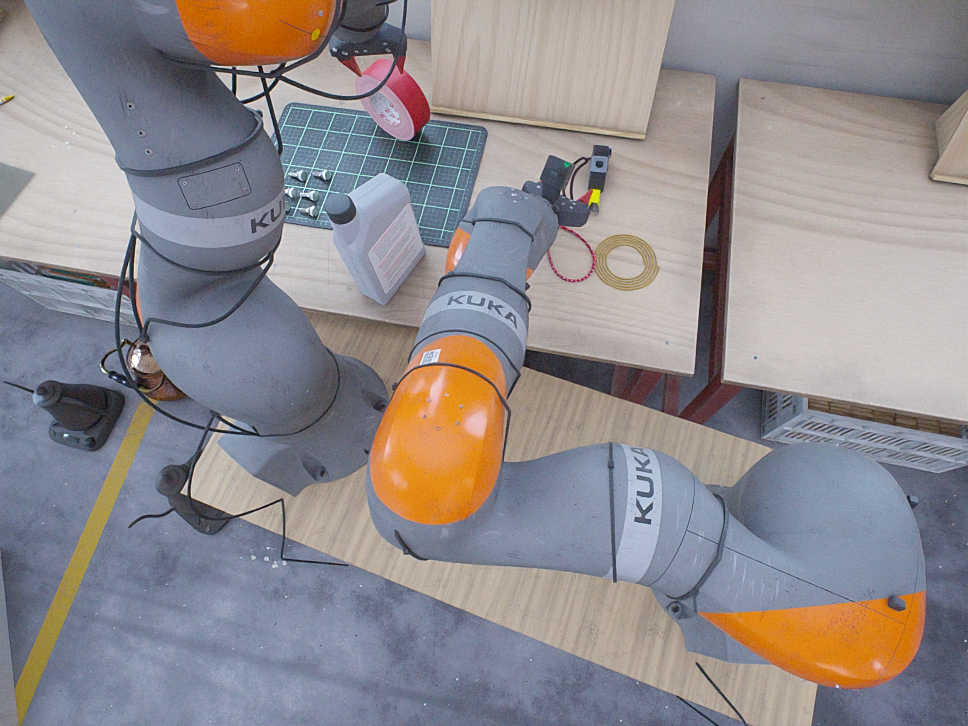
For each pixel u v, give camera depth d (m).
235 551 1.650
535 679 1.501
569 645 0.891
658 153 1.149
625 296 1.029
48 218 1.141
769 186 1.109
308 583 1.610
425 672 1.516
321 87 1.250
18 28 1.364
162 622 1.583
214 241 0.523
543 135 1.176
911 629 0.514
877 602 0.506
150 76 0.437
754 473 0.638
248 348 0.635
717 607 0.532
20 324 1.960
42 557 1.660
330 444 0.918
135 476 1.743
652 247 1.066
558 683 1.495
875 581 0.508
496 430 0.533
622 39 1.057
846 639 0.505
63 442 1.766
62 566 1.649
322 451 0.922
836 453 0.586
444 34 1.111
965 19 1.029
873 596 0.506
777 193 1.103
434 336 0.621
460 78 1.157
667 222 1.086
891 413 1.596
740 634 0.541
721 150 1.446
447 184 1.133
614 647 0.888
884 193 1.095
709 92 1.206
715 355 1.159
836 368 0.964
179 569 1.636
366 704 1.491
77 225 1.132
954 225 1.063
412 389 0.523
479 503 0.525
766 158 1.135
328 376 0.750
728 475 0.982
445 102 1.194
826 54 1.150
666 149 1.152
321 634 1.559
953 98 1.179
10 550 1.671
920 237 1.055
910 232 1.060
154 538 1.671
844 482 0.552
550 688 1.491
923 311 0.998
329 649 1.544
